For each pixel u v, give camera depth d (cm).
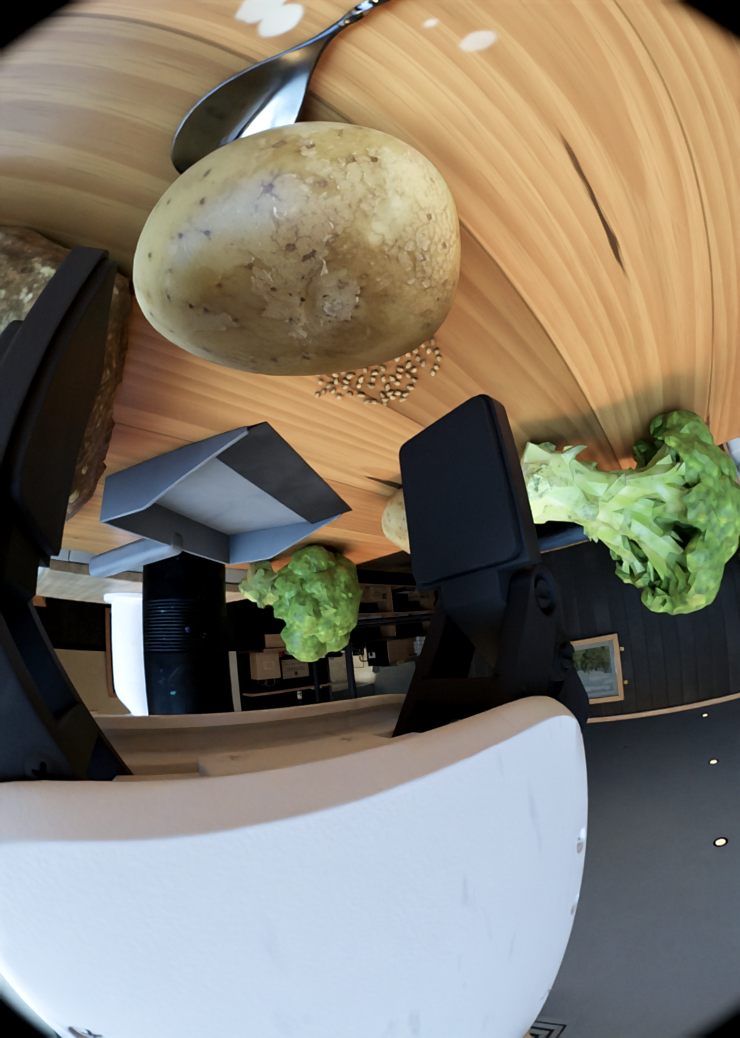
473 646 8.7
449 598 8.2
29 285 5.5
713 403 20.3
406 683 846.7
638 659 172.4
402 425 22.5
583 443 26.6
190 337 7.3
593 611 197.2
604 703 180.6
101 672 246.7
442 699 6.8
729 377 17.0
